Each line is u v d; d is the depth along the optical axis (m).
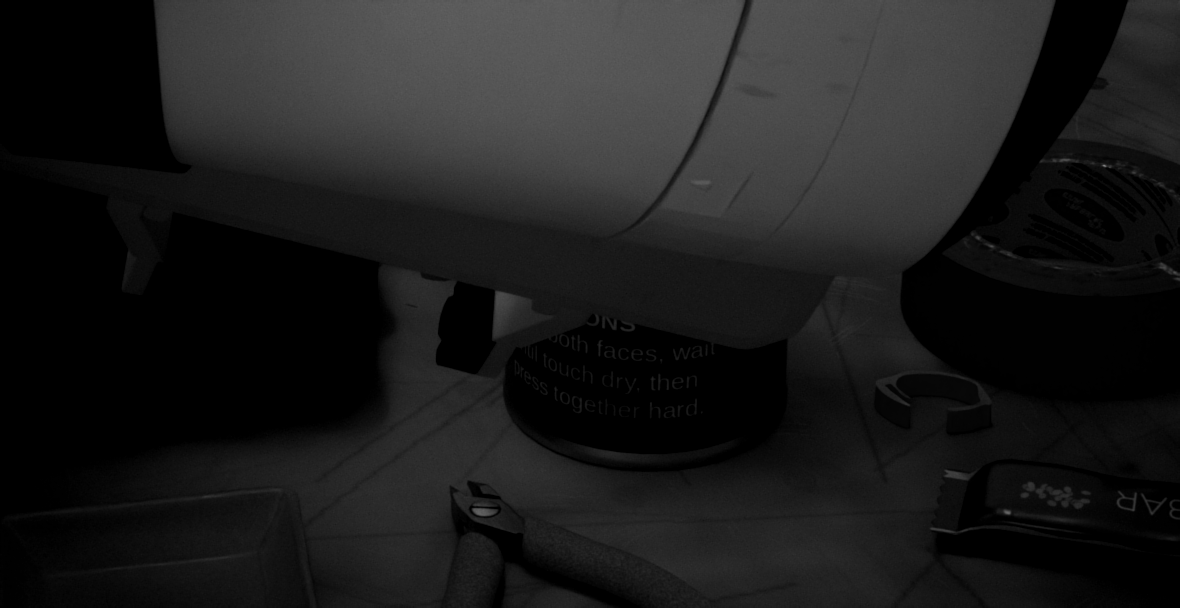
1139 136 1.069
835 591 0.792
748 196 0.390
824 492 0.839
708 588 0.792
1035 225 0.972
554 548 0.791
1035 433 0.872
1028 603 0.789
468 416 0.874
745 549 0.810
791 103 0.379
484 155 0.379
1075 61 0.397
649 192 0.388
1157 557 0.795
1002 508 0.805
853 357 0.912
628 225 0.398
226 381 0.855
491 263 0.603
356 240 0.598
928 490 0.841
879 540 0.816
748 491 0.838
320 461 0.849
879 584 0.796
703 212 0.393
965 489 0.830
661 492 0.837
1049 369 0.888
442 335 0.658
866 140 0.385
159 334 0.842
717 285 0.608
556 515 0.825
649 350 0.831
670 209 0.392
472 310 0.646
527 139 0.377
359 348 0.863
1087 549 0.799
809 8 0.375
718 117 0.379
